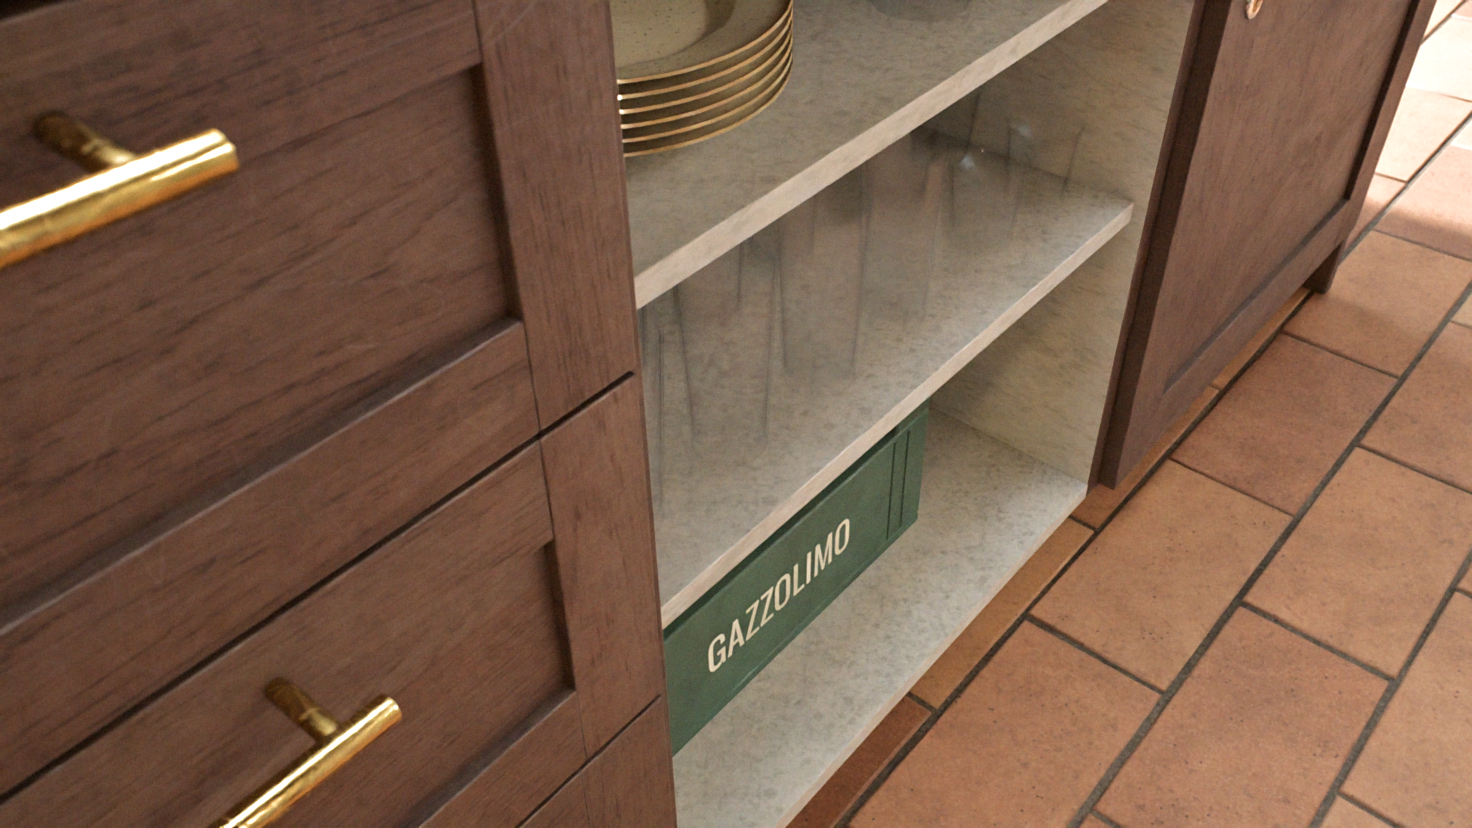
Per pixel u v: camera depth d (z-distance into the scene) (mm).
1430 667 1221
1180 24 950
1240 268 1299
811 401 855
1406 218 1811
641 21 678
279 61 366
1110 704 1185
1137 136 1016
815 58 746
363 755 532
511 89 436
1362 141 1472
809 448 820
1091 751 1147
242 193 383
